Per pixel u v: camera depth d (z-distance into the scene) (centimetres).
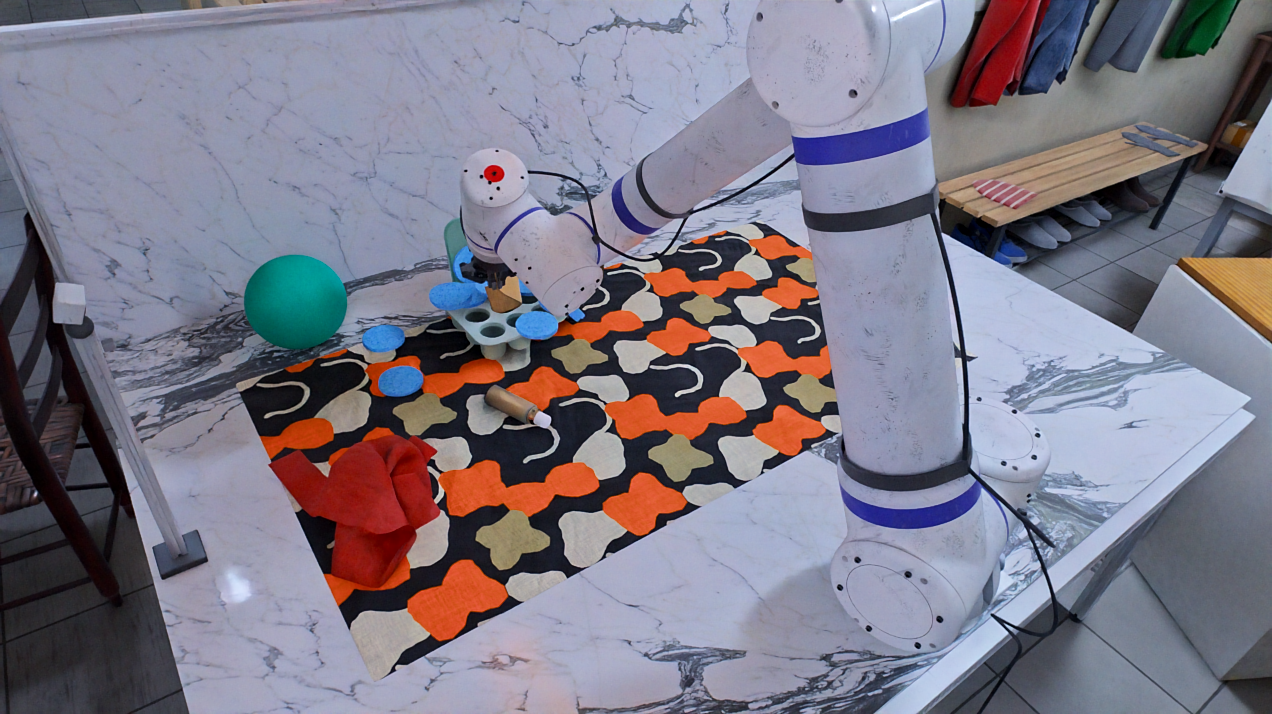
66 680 175.3
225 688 97.3
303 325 141.4
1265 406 183.0
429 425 136.8
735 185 223.0
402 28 148.6
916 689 104.4
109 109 127.5
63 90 122.6
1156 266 368.3
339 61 145.0
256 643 102.4
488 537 118.6
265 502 120.9
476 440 134.7
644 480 130.2
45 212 129.9
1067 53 286.5
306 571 111.6
